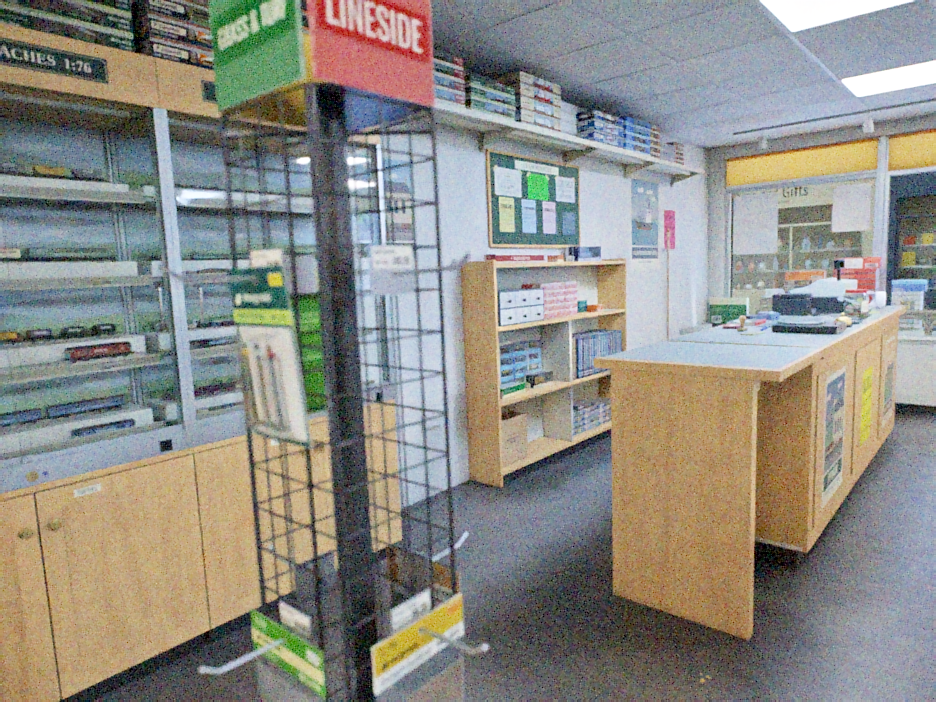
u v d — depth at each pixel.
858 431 3.193
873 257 5.512
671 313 5.956
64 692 1.811
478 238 3.755
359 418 0.734
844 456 2.941
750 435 1.997
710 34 3.199
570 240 4.507
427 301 3.455
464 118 3.328
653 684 1.883
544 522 3.121
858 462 3.242
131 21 2.024
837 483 2.844
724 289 6.578
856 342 3.063
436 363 3.536
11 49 1.636
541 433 4.359
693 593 2.191
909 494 3.296
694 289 6.357
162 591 2.008
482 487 3.663
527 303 3.787
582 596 2.404
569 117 4.106
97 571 1.859
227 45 0.658
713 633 2.130
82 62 1.760
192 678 2.000
